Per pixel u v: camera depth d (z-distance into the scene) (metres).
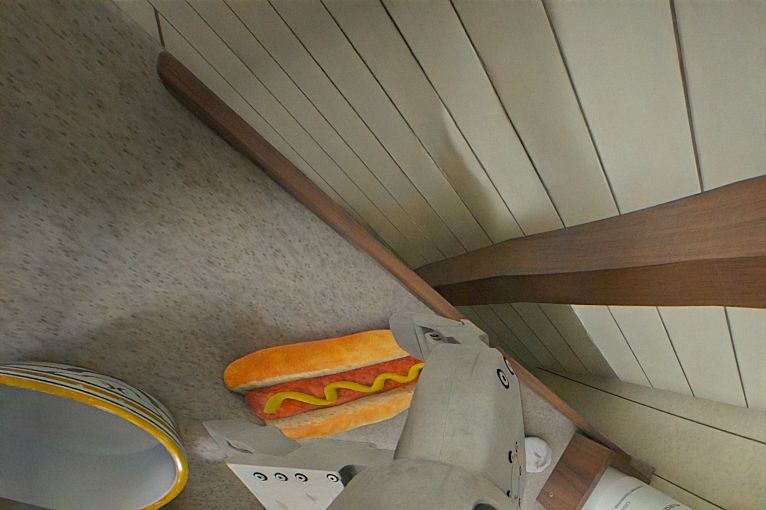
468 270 0.579
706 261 0.266
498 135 0.358
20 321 0.224
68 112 0.207
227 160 0.233
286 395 0.253
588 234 0.370
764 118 0.224
